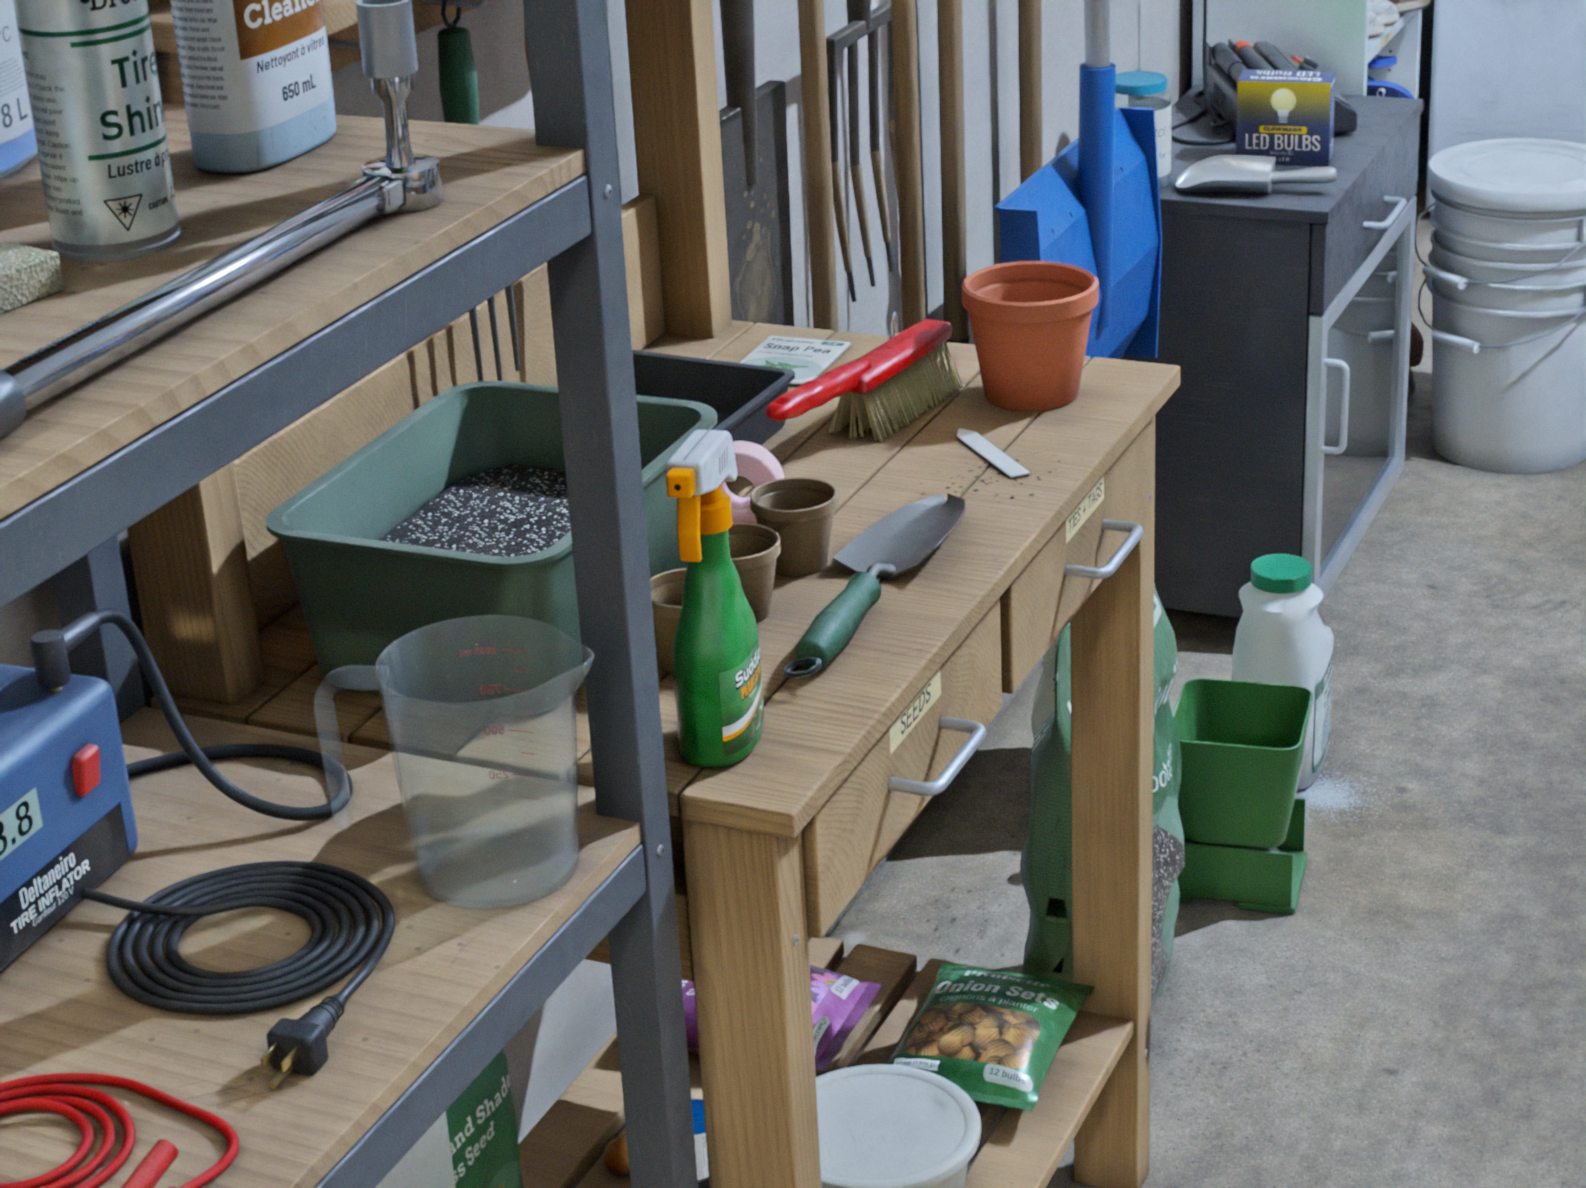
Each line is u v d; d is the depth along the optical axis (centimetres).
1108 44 317.9
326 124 159.1
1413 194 418.1
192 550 192.0
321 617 194.9
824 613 198.5
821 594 208.7
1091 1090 264.4
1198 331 380.4
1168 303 380.5
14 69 155.5
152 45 139.7
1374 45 423.2
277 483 207.0
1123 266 336.9
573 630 192.7
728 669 181.2
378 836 174.2
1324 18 416.2
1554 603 406.5
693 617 180.9
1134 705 259.9
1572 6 545.0
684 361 243.1
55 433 118.5
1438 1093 297.4
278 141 154.9
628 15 252.1
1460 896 333.7
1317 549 387.8
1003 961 325.8
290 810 174.8
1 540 113.4
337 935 163.5
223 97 152.2
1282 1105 296.9
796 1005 188.6
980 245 356.4
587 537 166.7
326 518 199.7
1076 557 232.0
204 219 146.8
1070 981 287.0
